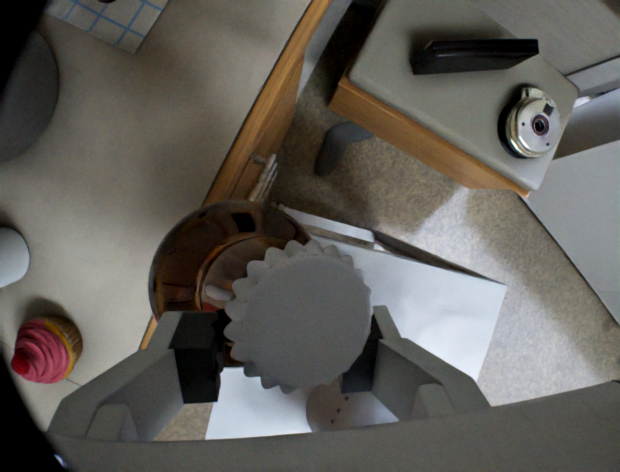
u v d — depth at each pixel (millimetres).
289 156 1210
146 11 296
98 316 311
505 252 1493
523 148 863
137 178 312
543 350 1608
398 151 1318
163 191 320
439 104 857
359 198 1293
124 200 310
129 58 299
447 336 541
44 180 287
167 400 73
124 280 316
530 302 1557
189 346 75
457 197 1405
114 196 307
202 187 329
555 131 876
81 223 301
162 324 80
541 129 874
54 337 270
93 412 52
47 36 272
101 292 311
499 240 1479
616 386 65
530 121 851
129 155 308
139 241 317
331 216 1270
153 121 311
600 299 1684
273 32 333
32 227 287
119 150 305
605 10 776
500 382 1555
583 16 830
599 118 1108
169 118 315
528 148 859
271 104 342
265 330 63
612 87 1087
